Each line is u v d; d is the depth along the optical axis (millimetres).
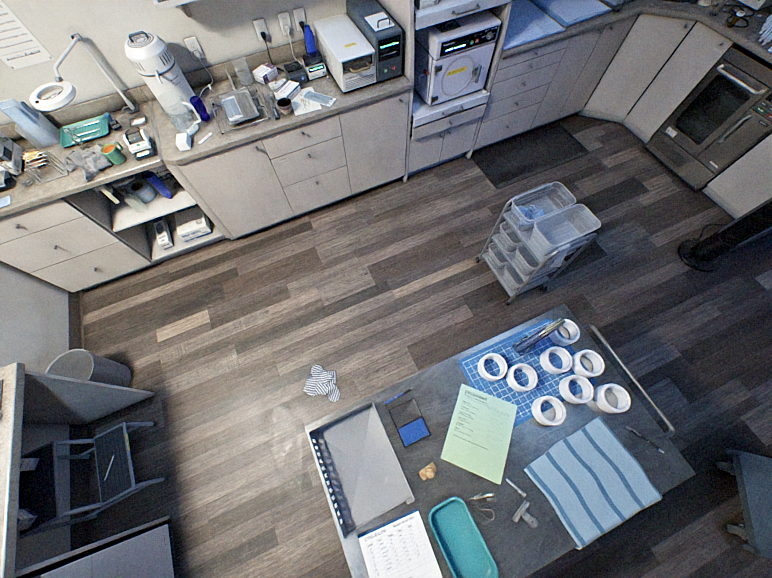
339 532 1045
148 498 1882
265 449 1970
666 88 2585
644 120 2822
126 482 1705
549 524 1033
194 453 1976
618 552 1692
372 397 1223
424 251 2540
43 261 2069
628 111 2906
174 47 1889
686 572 1648
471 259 2492
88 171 1759
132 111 1989
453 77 2155
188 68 2002
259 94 1985
